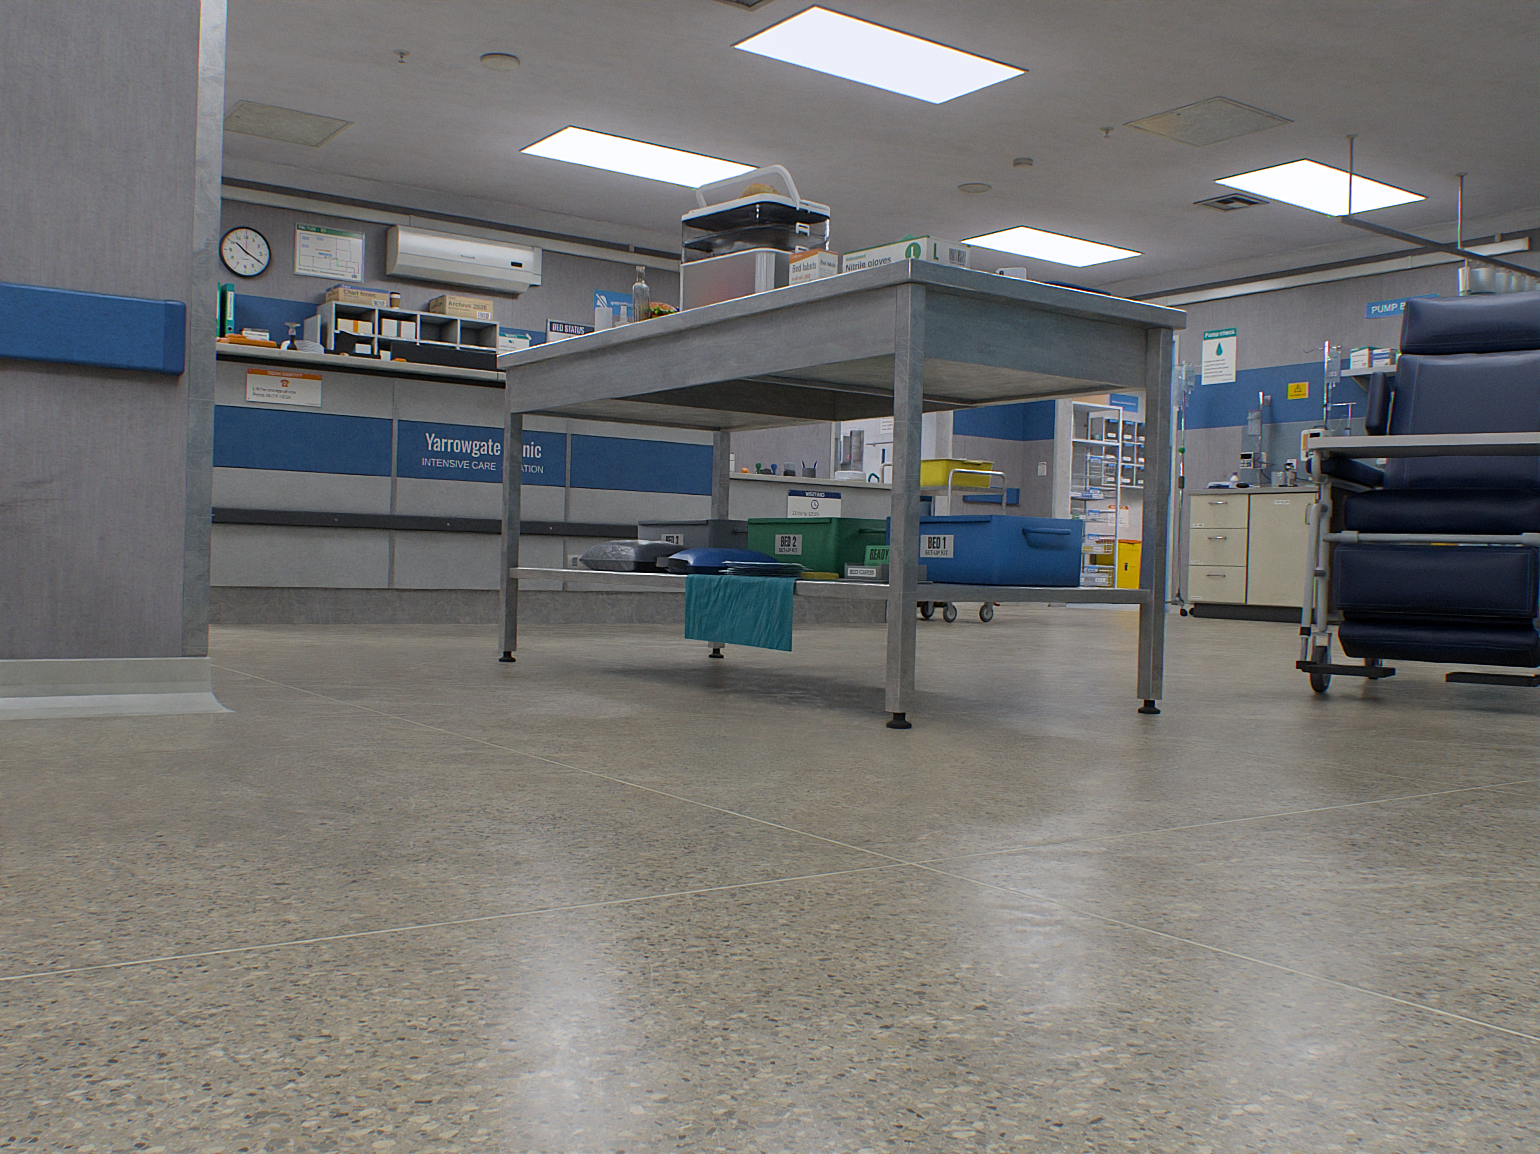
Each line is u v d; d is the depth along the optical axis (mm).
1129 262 10622
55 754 2063
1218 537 9894
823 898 1316
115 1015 928
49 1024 906
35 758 2019
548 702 3007
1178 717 3060
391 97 7234
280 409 5775
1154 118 7211
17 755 2042
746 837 1598
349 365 5889
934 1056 899
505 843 1526
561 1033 922
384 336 8723
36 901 1216
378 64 6745
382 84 7035
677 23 6131
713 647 4524
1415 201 8646
